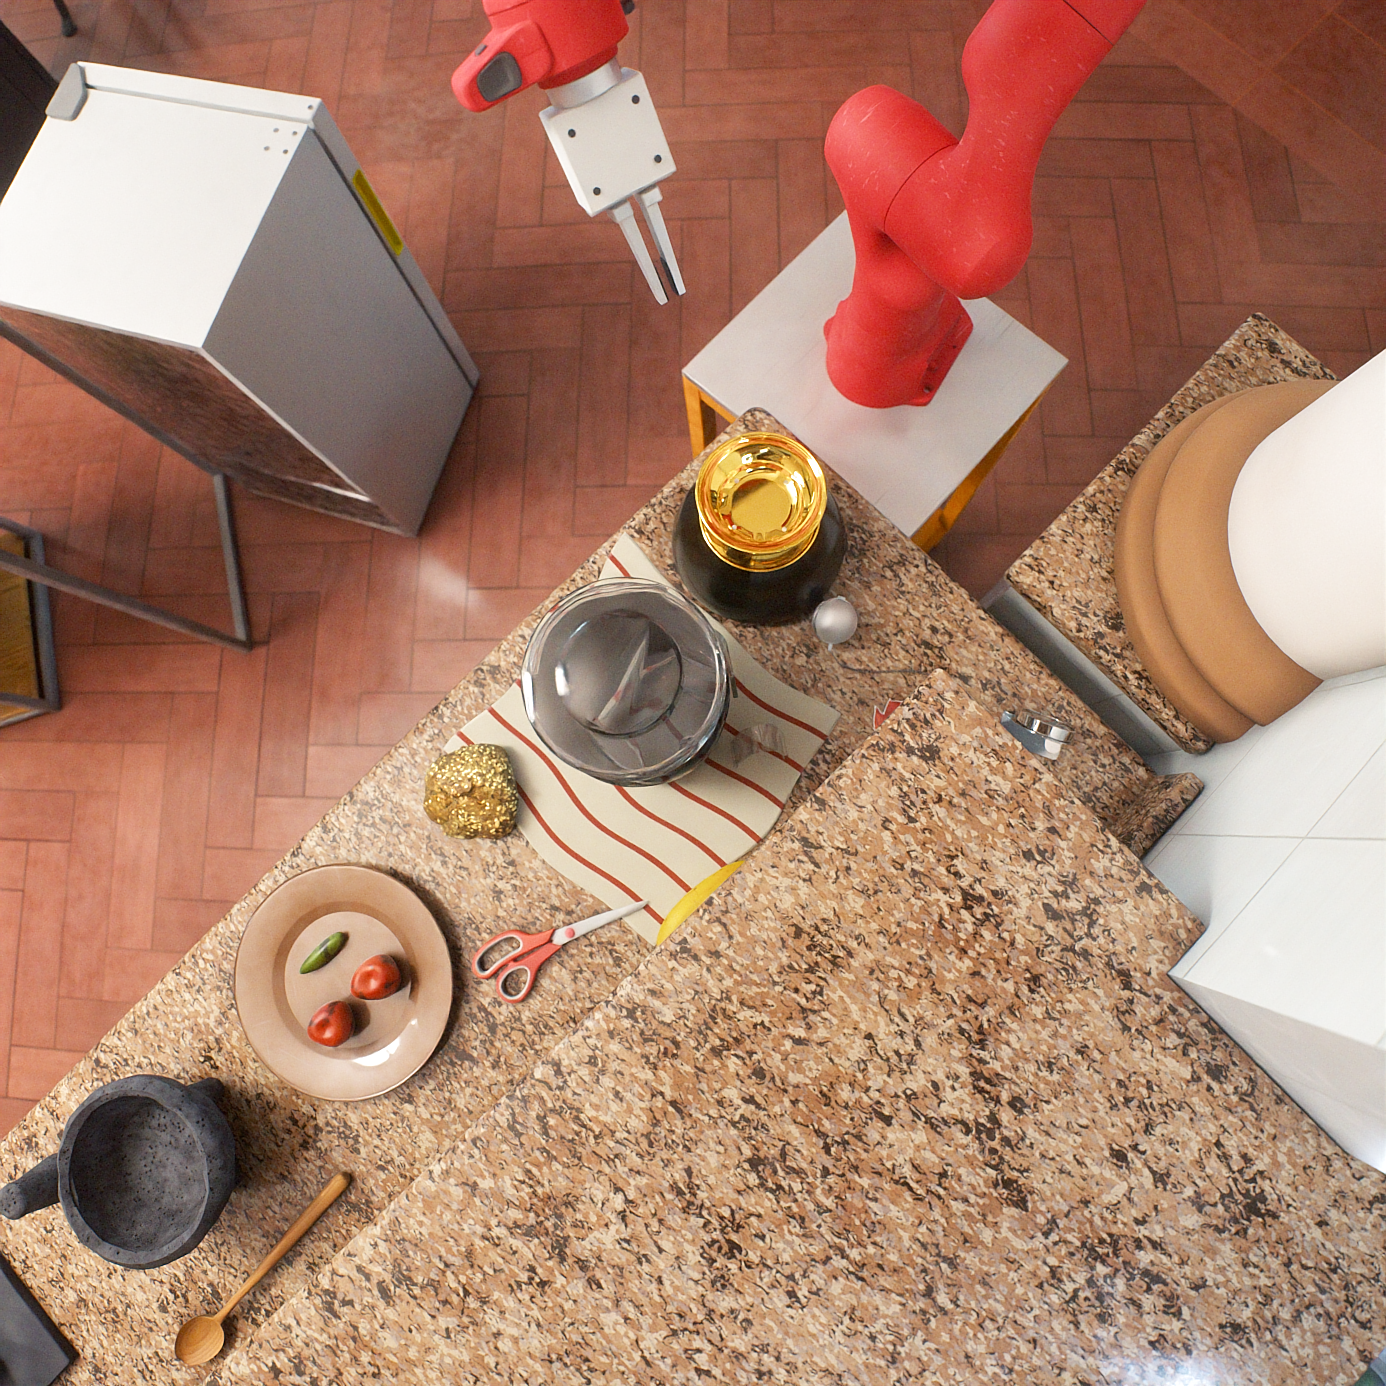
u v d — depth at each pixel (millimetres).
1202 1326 571
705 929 643
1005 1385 575
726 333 1153
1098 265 1972
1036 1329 580
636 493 1952
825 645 955
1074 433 1907
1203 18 2072
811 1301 594
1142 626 883
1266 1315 569
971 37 693
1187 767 913
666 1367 593
